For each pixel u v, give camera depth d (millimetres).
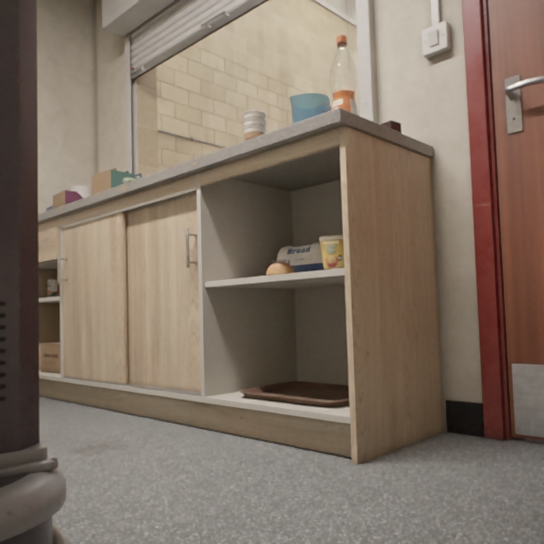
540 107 1530
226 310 1882
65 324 2515
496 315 1583
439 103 1735
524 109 1560
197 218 1835
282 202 2126
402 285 1575
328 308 2025
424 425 1617
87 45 3290
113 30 2950
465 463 1347
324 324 2036
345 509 1061
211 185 1867
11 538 452
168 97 7198
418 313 1632
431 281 1703
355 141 1445
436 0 1732
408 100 1813
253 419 1685
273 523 1002
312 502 1106
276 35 8850
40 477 495
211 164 1745
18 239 519
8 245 514
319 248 1794
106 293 2260
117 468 1400
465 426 1648
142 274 2117
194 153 7460
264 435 1650
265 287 1971
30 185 541
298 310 2128
